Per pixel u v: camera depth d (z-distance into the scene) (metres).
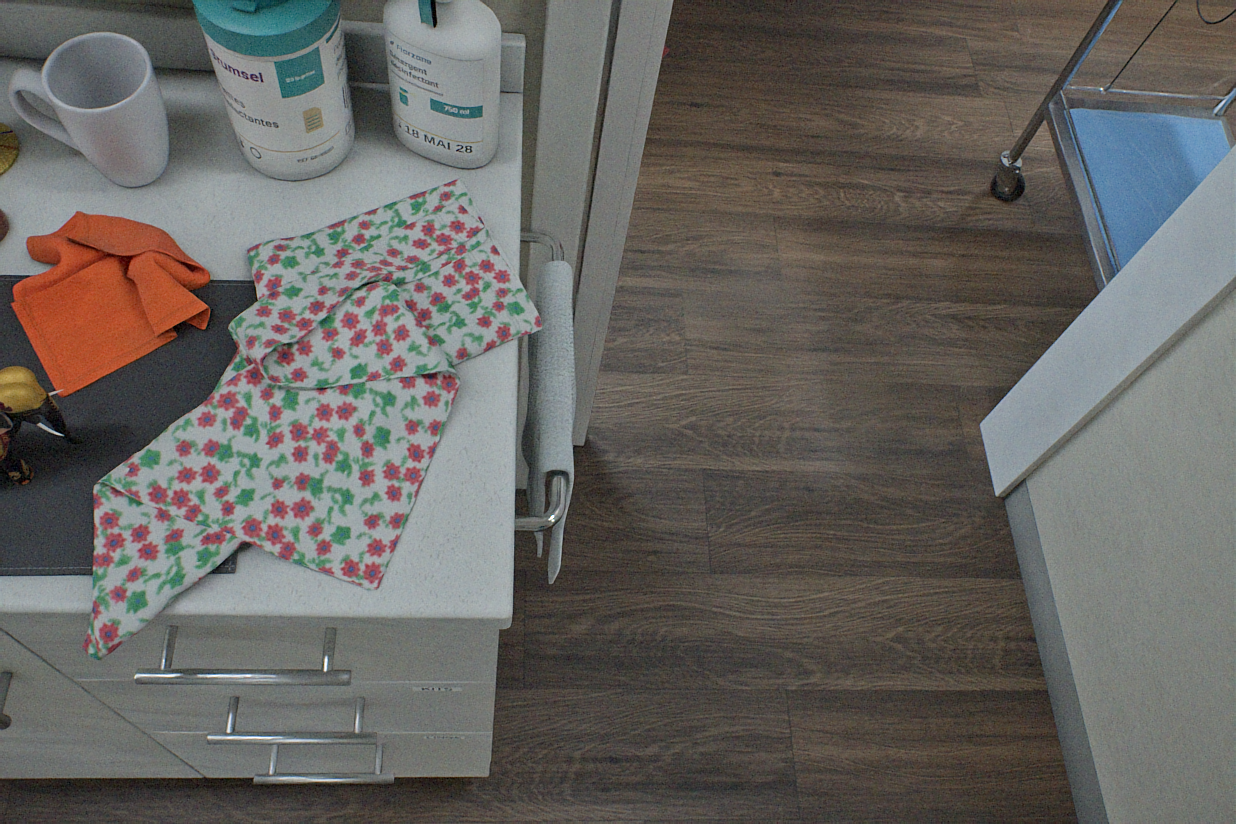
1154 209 1.852
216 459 0.734
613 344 1.903
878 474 1.835
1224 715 1.277
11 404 0.642
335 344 0.774
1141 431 1.459
